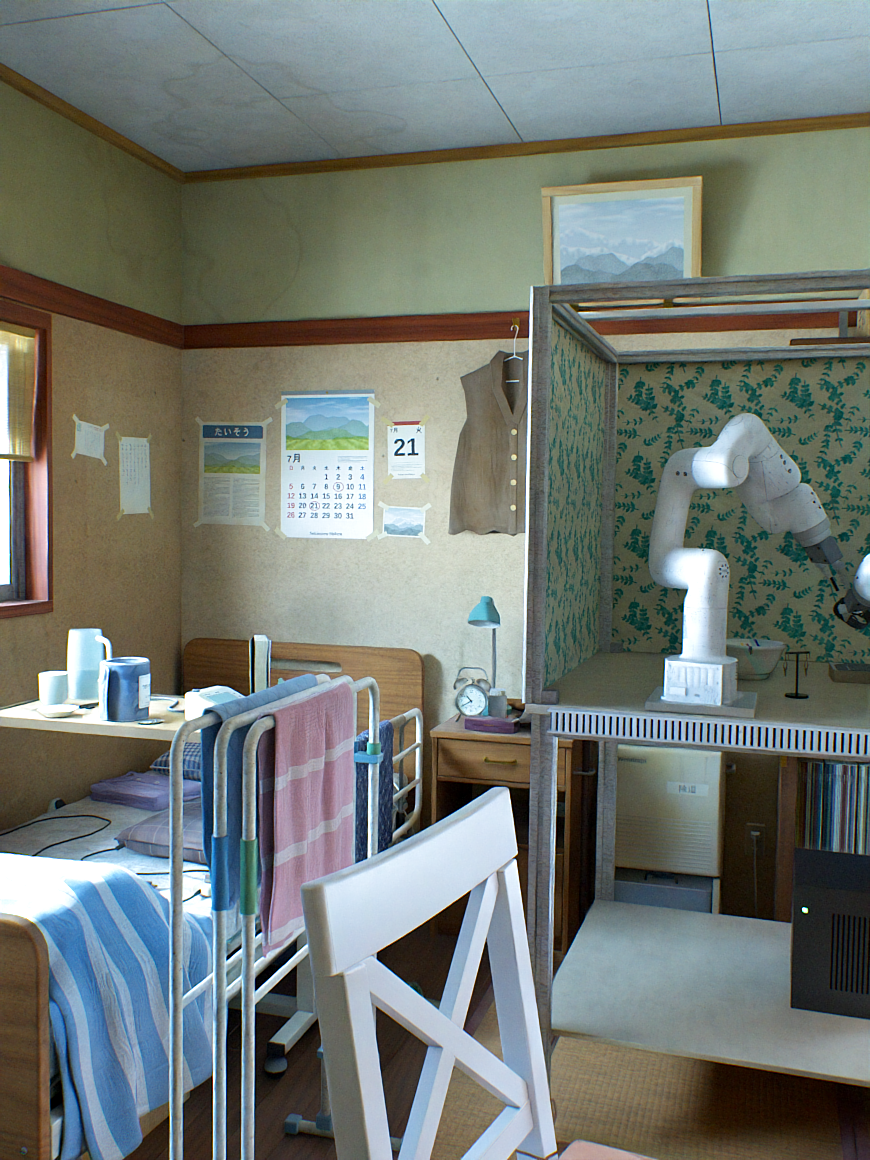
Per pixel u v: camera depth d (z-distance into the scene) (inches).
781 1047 81.94
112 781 125.76
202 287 149.54
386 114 125.91
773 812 131.02
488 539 139.57
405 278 140.95
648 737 77.50
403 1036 101.82
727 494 108.96
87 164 129.05
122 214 136.30
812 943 87.72
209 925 88.17
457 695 128.47
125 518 139.08
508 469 135.94
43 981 66.99
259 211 146.45
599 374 107.68
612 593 112.76
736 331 129.29
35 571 123.75
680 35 104.20
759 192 127.70
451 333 138.65
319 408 145.29
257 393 147.98
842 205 125.13
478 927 49.40
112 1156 71.91
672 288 76.74
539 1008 82.79
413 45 107.32
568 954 98.73
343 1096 39.63
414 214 140.14
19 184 117.56
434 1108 44.15
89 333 130.49
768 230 127.63
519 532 135.44
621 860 124.65
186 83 117.65
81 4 99.60
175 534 151.02
